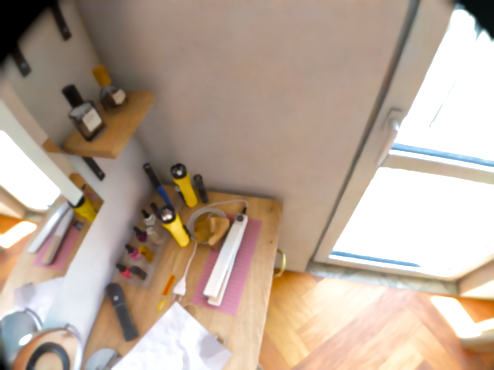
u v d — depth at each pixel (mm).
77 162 546
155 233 729
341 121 579
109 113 536
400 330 1305
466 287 1321
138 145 770
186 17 442
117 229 731
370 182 846
